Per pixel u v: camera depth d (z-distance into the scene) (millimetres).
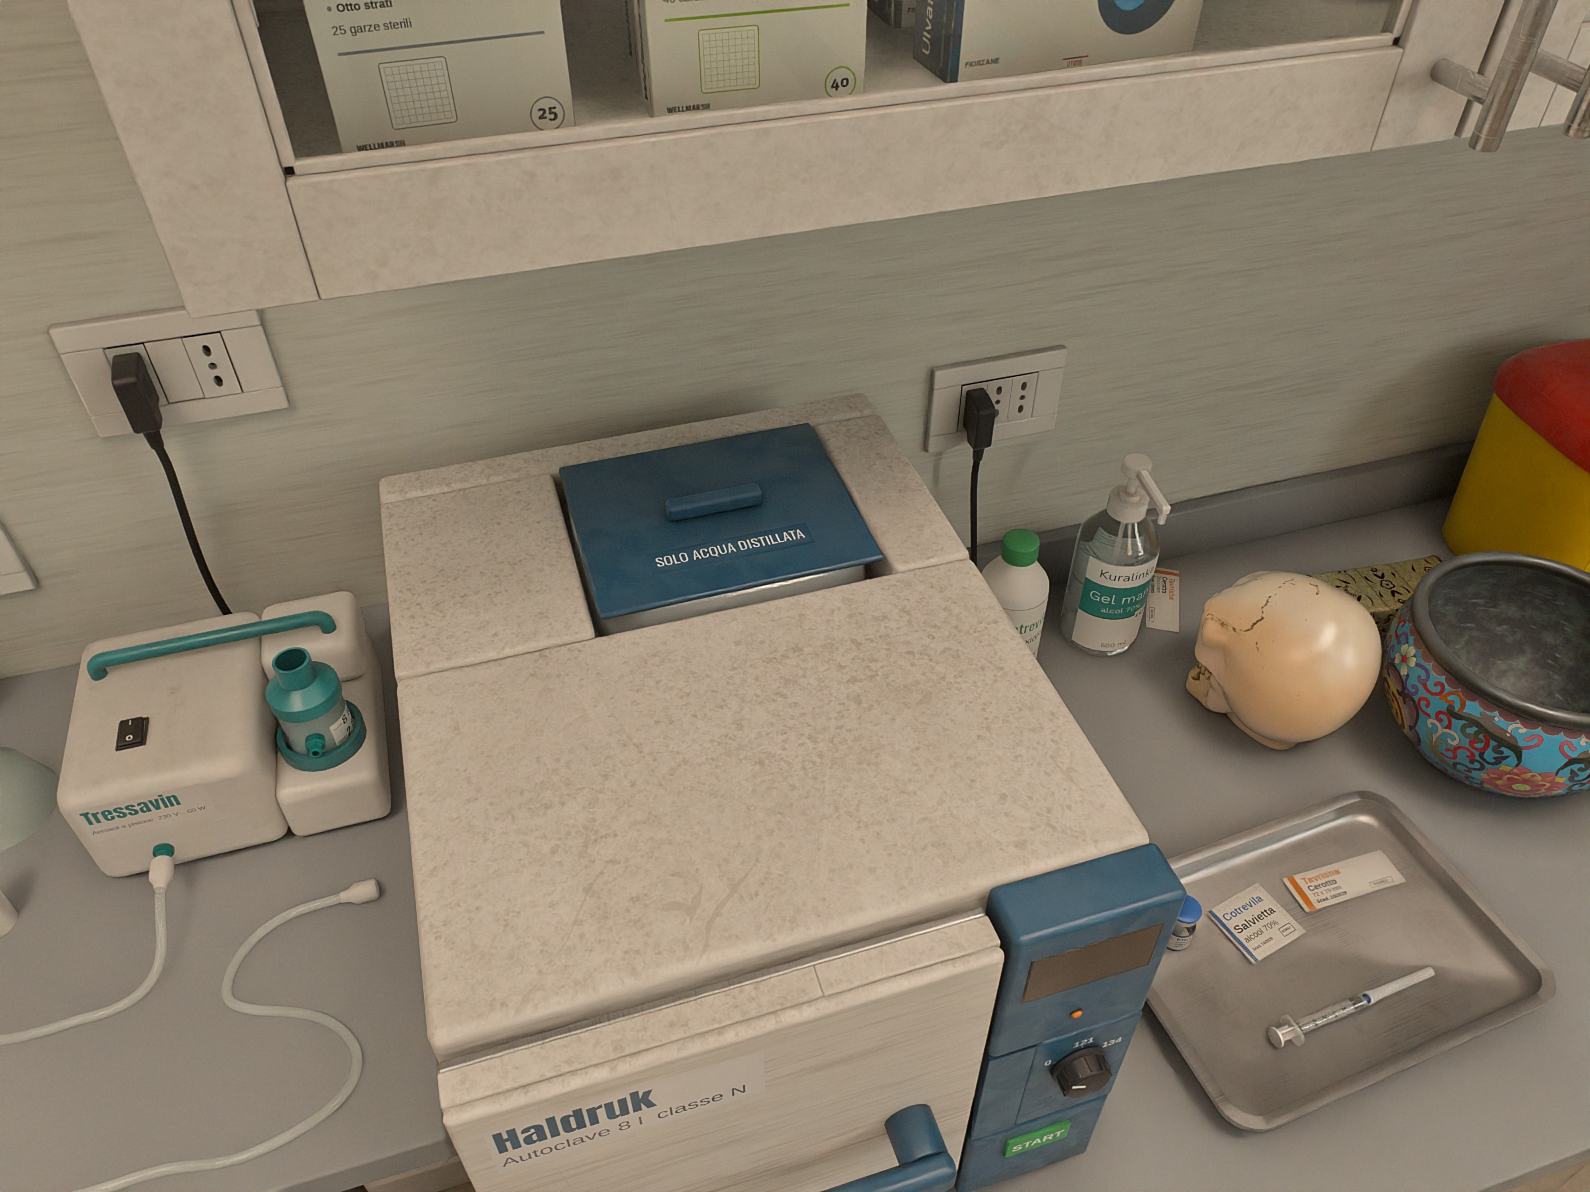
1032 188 494
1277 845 915
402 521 737
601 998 506
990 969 528
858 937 538
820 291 870
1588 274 1113
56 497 793
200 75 374
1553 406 1019
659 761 597
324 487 850
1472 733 879
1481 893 888
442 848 558
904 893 540
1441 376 1144
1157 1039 803
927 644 658
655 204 448
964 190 485
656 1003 509
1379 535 1197
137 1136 626
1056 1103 662
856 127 453
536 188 430
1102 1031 615
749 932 525
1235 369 1052
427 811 573
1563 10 517
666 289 831
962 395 964
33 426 757
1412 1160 745
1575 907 879
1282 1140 753
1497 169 994
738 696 629
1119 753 987
